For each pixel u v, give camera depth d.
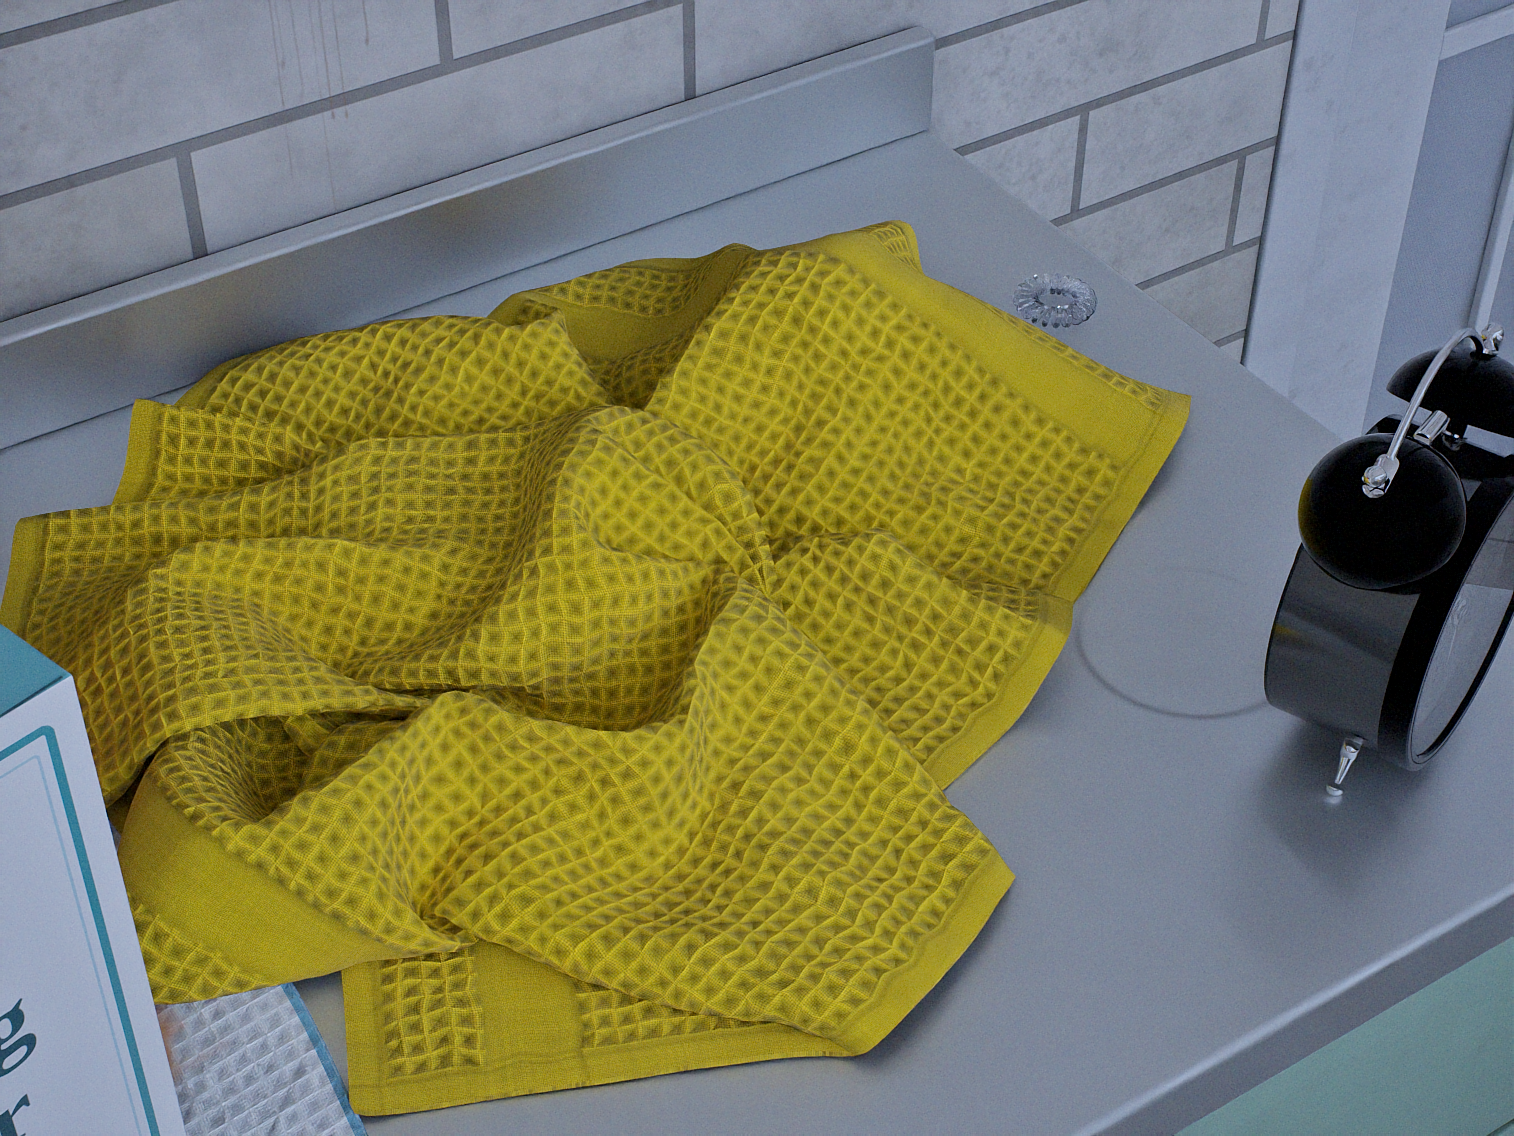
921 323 0.934
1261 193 1.348
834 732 0.813
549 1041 0.744
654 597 0.843
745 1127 0.724
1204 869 0.802
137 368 0.979
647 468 0.862
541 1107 0.729
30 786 0.553
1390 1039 0.864
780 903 0.767
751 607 0.829
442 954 0.769
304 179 0.992
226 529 0.907
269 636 0.840
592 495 0.851
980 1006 0.758
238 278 0.982
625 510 0.857
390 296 1.030
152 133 0.942
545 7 1.011
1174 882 0.797
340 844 0.746
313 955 0.751
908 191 1.113
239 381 0.975
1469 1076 0.927
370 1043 0.743
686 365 0.923
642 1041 0.744
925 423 0.936
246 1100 0.727
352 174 1.004
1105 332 1.031
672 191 1.085
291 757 0.829
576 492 0.845
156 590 0.847
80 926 0.587
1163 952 0.775
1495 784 0.832
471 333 0.959
